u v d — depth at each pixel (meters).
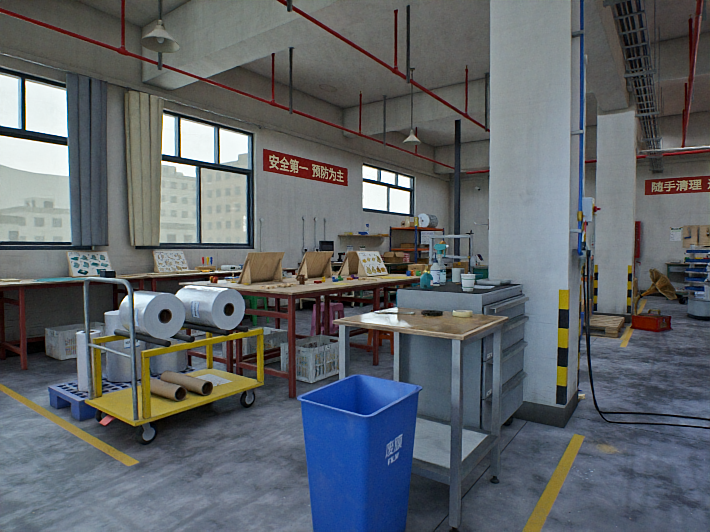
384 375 3.937
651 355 4.617
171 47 3.642
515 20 2.843
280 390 3.516
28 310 4.613
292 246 7.850
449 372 2.313
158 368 3.458
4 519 1.787
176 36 5.084
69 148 4.790
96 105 4.924
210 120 6.398
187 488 2.064
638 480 2.120
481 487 2.081
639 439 2.582
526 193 2.846
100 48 5.124
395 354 2.418
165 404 2.698
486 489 2.063
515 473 2.209
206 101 6.332
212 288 3.076
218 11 4.634
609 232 6.709
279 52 6.307
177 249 6.028
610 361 4.386
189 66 5.060
